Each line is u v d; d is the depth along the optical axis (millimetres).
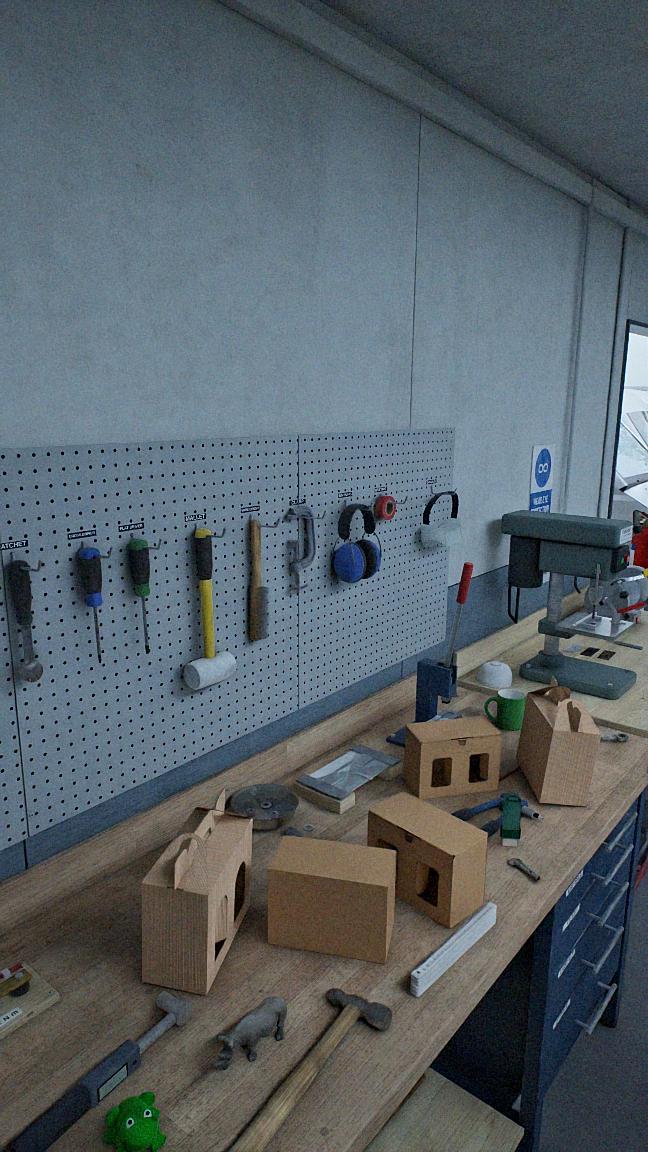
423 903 1327
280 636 1713
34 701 1243
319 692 1865
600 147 2407
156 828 1509
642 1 1528
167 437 1404
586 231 2714
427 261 1986
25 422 1181
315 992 1152
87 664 1314
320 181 1619
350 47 1585
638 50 1741
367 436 1856
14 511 1164
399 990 1158
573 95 2000
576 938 1738
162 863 1138
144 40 1240
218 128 1385
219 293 1448
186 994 1147
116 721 1383
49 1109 930
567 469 2913
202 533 1436
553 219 2535
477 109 2061
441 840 1301
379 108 1736
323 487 1752
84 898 1365
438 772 1821
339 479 1795
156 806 1506
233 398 1519
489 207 2193
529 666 2463
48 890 1328
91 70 1176
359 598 1938
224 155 1406
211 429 1486
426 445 2079
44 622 1235
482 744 1716
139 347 1325
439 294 2056
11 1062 1027
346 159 1674
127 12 1209
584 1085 2002
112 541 1315
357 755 1851
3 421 1153
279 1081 1002
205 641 1487
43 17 1106
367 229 1769
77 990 1153
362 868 1222
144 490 1352
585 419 3047
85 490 1257
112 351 1283
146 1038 1038
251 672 1654
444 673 1984
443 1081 1812
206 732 1573
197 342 1424
